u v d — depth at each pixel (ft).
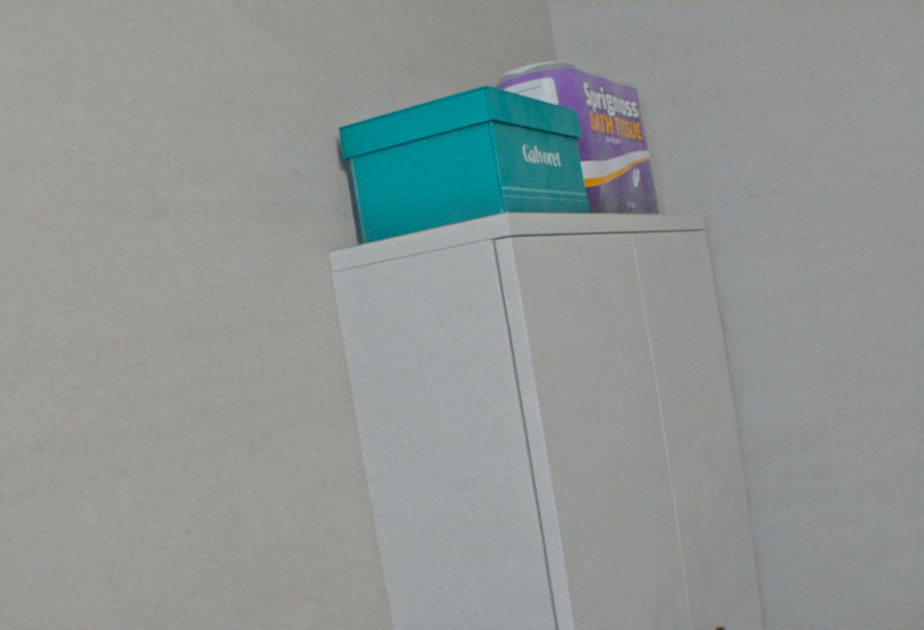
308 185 3.299
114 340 2.517
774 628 4.831
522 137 3.315
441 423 3.156
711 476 4.278
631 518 3.461
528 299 3.037
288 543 2.947
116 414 2.484
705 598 4.014
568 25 5.196
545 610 3.013
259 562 2.830
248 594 2.769
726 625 4.208
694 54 4.870
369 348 3.274
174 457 2.626
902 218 4.420
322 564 3.060
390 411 3.249
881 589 4.549
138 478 2.509
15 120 2.341
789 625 4.791
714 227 4.884
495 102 3.139
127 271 2.589
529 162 3.331
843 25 4.488
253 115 3.114
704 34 4.836
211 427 2.761
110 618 2.350
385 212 3.321
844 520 4.632
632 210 4.335
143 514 2.502
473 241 3.060
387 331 3.235
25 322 2.290
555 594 2.998
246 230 3.011
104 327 2.495
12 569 2.141
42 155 2.400
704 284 4.585
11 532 2.158
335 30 3.561
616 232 3.771
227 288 2.903
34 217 2.355
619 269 3.703
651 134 5.014
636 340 3.741
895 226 4.439
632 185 4.394
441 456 3.164
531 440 3.008
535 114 3.404
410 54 3.977
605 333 3.499
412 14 4.040
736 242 4.833
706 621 3.991
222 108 2.996
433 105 3.197
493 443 3.068
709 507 4.201
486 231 3.034
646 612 3.464
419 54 4.037
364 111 3.641
